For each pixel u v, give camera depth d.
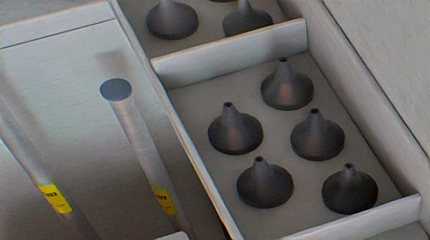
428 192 0.401
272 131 0.463
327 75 0.478
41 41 1.047
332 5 0.424
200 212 1.581
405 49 0.355
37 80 1.105
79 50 1.086
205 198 1.542
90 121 1.221
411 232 0.436
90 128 1.236
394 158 0.428
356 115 0.459
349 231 0.417
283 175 0.438
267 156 0.456
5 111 1.009
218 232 1.680
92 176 1.345
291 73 0.455
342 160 0.456
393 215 0.420
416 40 0.339
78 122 1.213
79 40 1.070
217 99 0.473
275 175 0.432
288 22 0.464
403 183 0.434
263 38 0.465
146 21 0.491
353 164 0.418
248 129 0.449
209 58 0.463
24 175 1.275
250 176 0.431
